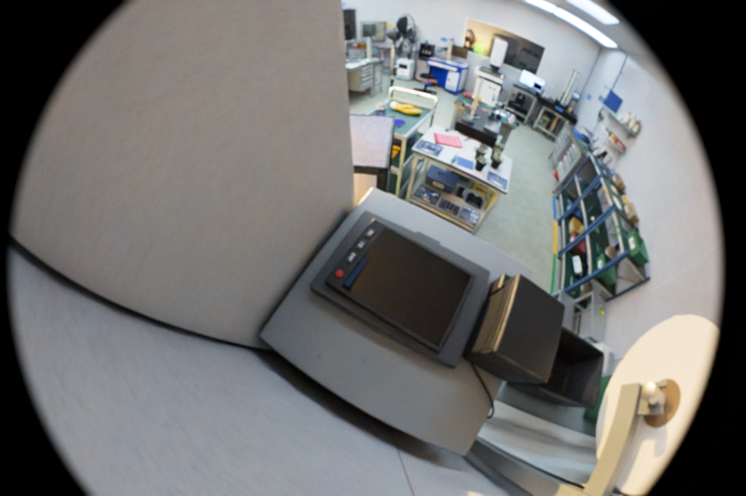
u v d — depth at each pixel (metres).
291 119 0.234
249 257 0.303
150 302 0.163
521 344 0.259
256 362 0.375
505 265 0.458
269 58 0.146
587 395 0.415
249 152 0.210
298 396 0.350
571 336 0.494
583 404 0.410
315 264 0.467
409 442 0.409
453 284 0.404
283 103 0.206
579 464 0.303
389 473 0.210
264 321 0.425
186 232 0.183
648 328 0.567
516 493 0.202
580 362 0.542
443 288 0.401
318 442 0.217
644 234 0.788
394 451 0.309
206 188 0.183
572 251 1.727
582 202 1.565
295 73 0.187
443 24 2.595
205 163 0.166
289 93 0.203
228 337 0.329
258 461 0.118
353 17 4.060
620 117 0.833
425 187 1.945
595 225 1.258
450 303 0.388
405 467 0.250
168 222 0.156
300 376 0.503
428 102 3.398
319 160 0.337
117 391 0.061
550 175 2.525
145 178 0.112
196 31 0.064
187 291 0.214
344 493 0.130
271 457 0.134
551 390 0.569
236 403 0.186
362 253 0.437
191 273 0.211
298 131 0.258
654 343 0.112
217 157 0.175
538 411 0.544
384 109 1.535
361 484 0.158
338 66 0.232
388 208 0.531
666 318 0.403
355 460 0.213
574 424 0.475
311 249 0.472
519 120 3.422
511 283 0.322
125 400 0.062
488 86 3.001
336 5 0.141
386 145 0.964
